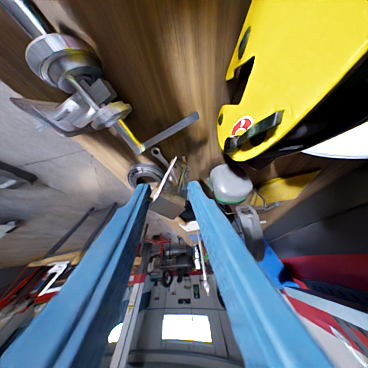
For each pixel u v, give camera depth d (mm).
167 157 226
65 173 1275
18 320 5193
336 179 312
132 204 60
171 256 7354
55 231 2635
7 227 1914
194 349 5167
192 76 137
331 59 51
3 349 4809
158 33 117
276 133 71
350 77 56
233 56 122
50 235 2804
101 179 1369
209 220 52
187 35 118
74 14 115
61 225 2403
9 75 144
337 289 400
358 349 462
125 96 149
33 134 957
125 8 111
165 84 141
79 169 1234
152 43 121
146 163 233
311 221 396
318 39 56
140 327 6088
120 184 1458
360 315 283
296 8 66
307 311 603
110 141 195
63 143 1005
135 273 3667
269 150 89
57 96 152
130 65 130
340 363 555
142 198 67
